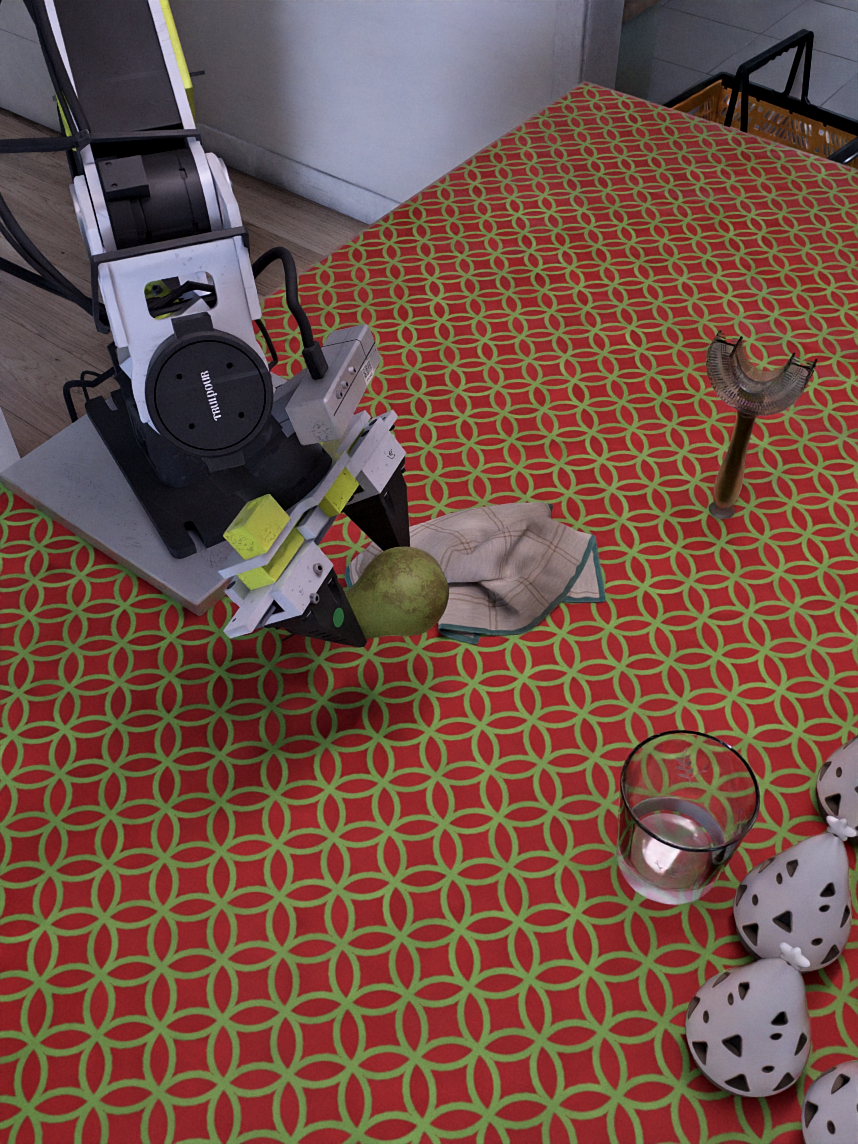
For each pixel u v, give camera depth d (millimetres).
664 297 1104
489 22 2015
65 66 595
